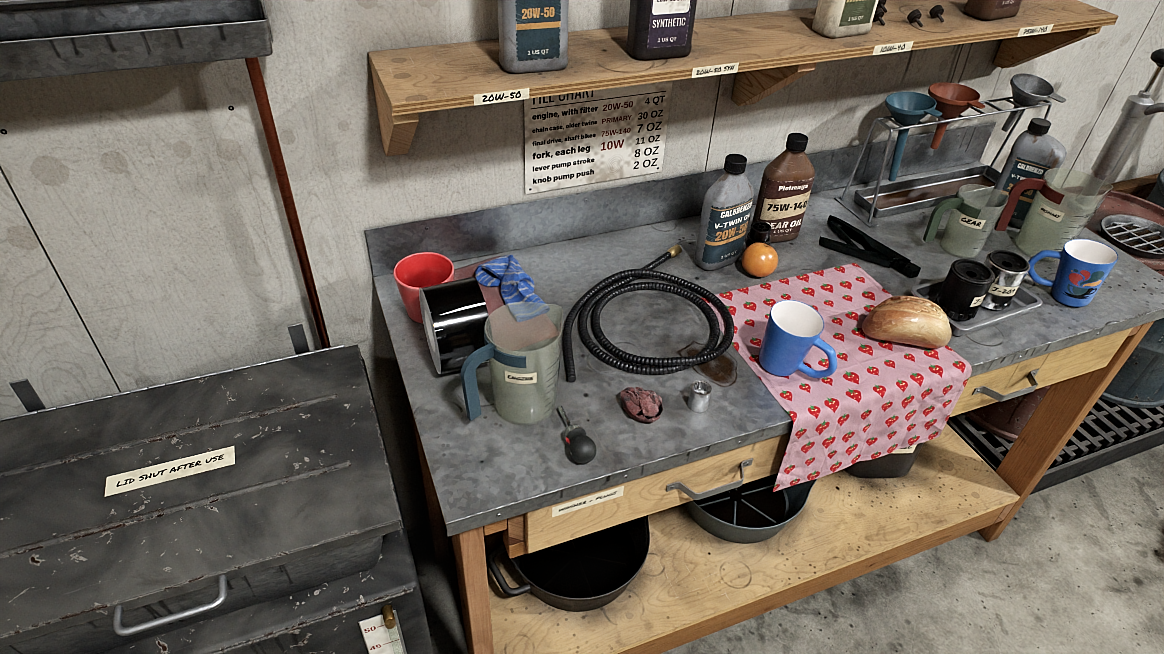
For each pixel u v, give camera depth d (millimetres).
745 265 1459
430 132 1296
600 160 1462
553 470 1095
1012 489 1955
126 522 991
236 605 1059
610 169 1485
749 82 1417
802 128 1614
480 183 1398
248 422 1135
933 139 1636
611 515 1198
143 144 1133
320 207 1307
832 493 1922
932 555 2042
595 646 1589
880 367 1292
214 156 1184
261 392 1183
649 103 1422
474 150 1350
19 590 915
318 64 1155
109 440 1098
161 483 1043
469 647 1434
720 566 1748
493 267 1416
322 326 1383
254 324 1407
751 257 1445
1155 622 1916
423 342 1297
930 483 1960
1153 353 2167
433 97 1047
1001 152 1923
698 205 1633
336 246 1368
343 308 1460
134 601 918
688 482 1224
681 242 1566
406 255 1430
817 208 1694
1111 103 1967
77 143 1098
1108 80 1902
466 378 1055
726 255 1479
